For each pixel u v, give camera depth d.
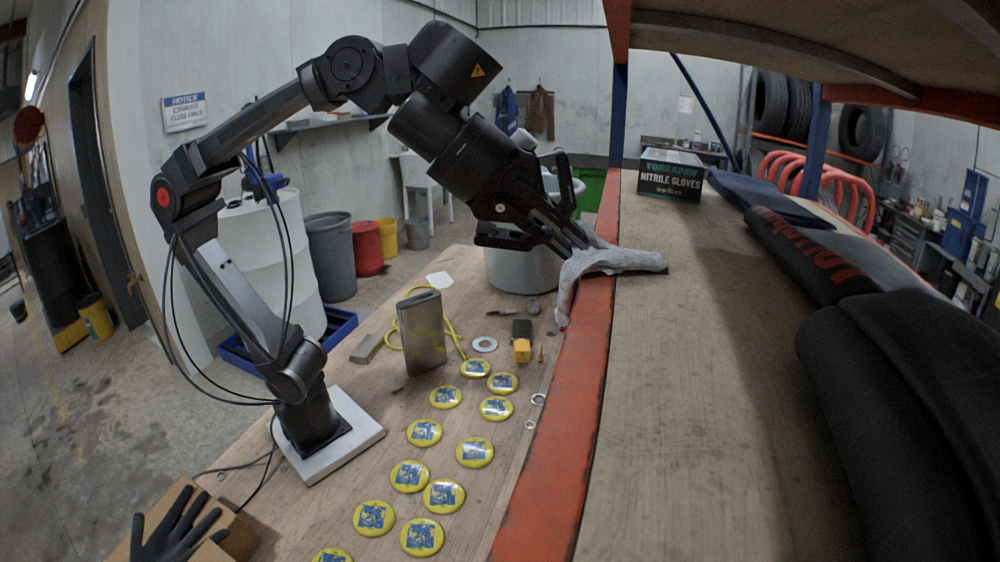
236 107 1.858
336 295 2.638
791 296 0.312
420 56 0.271
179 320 1.723
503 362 0.700
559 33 4.682
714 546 0.118
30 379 1.383
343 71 0.270
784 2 0.252
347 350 0.730
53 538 0.559
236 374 1.890
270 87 2.068
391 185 3.757
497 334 0.784
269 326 0.431
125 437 1.289
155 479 1.132
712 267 0.376
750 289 0.328
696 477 0.154
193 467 1.258
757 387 0.206
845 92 0.524
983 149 1.125
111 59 0.967
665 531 0.130
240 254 1.617
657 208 0.586
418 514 0.416
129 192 1.307
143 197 1.398
